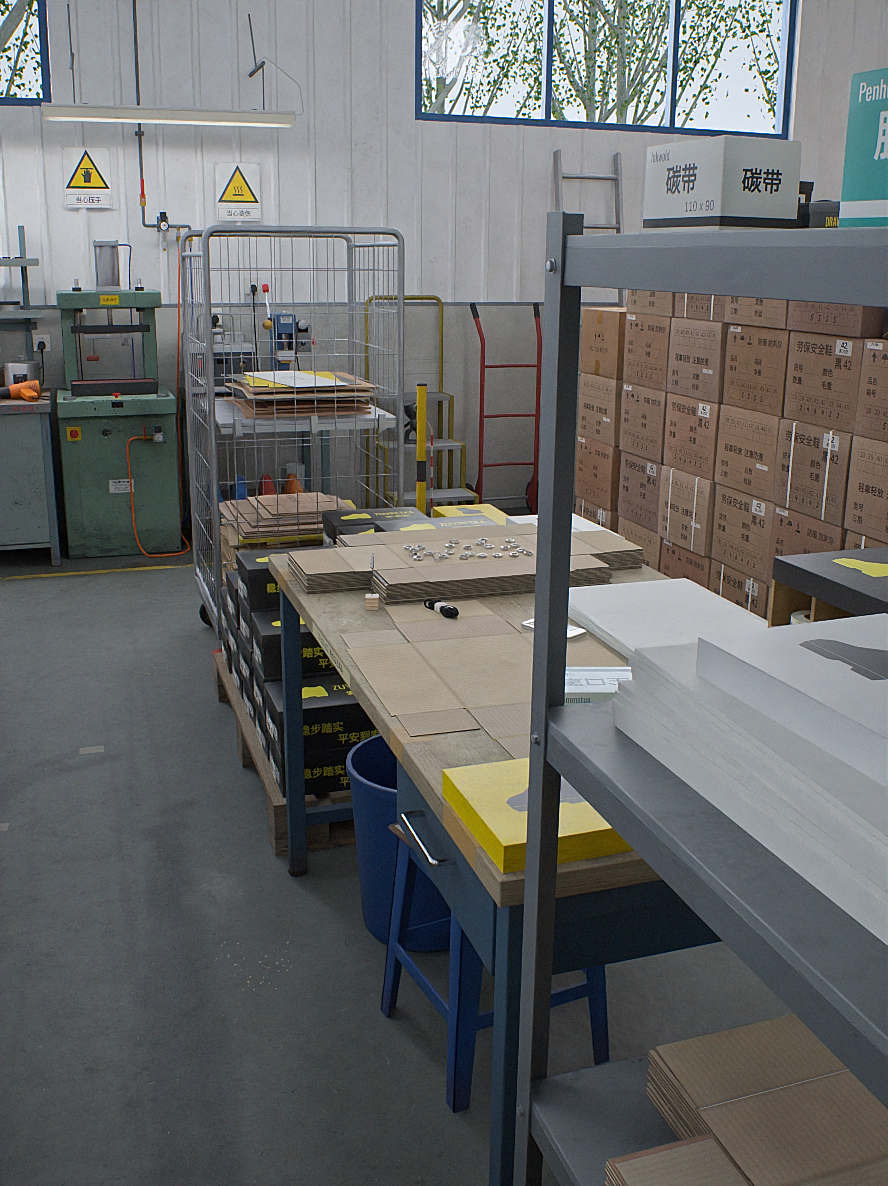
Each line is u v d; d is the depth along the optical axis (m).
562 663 1.129
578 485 5.768
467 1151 1.932
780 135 6.937
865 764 0.814
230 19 5.792
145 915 2.628
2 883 2.748
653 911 1.422
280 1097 2.055
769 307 4.065
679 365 4.705
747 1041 1.230
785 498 4.073
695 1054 1.210
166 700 3.912
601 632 2.067
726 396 4.417
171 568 5.566
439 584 2.290
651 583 2.353
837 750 0.841
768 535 4.217
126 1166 1.883
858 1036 0.672
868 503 3.641
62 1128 1.964
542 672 1.098
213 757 3.472
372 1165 1.898
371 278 6.386
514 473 6.950
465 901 1.457
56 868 2.823
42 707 3.835
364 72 6.076
